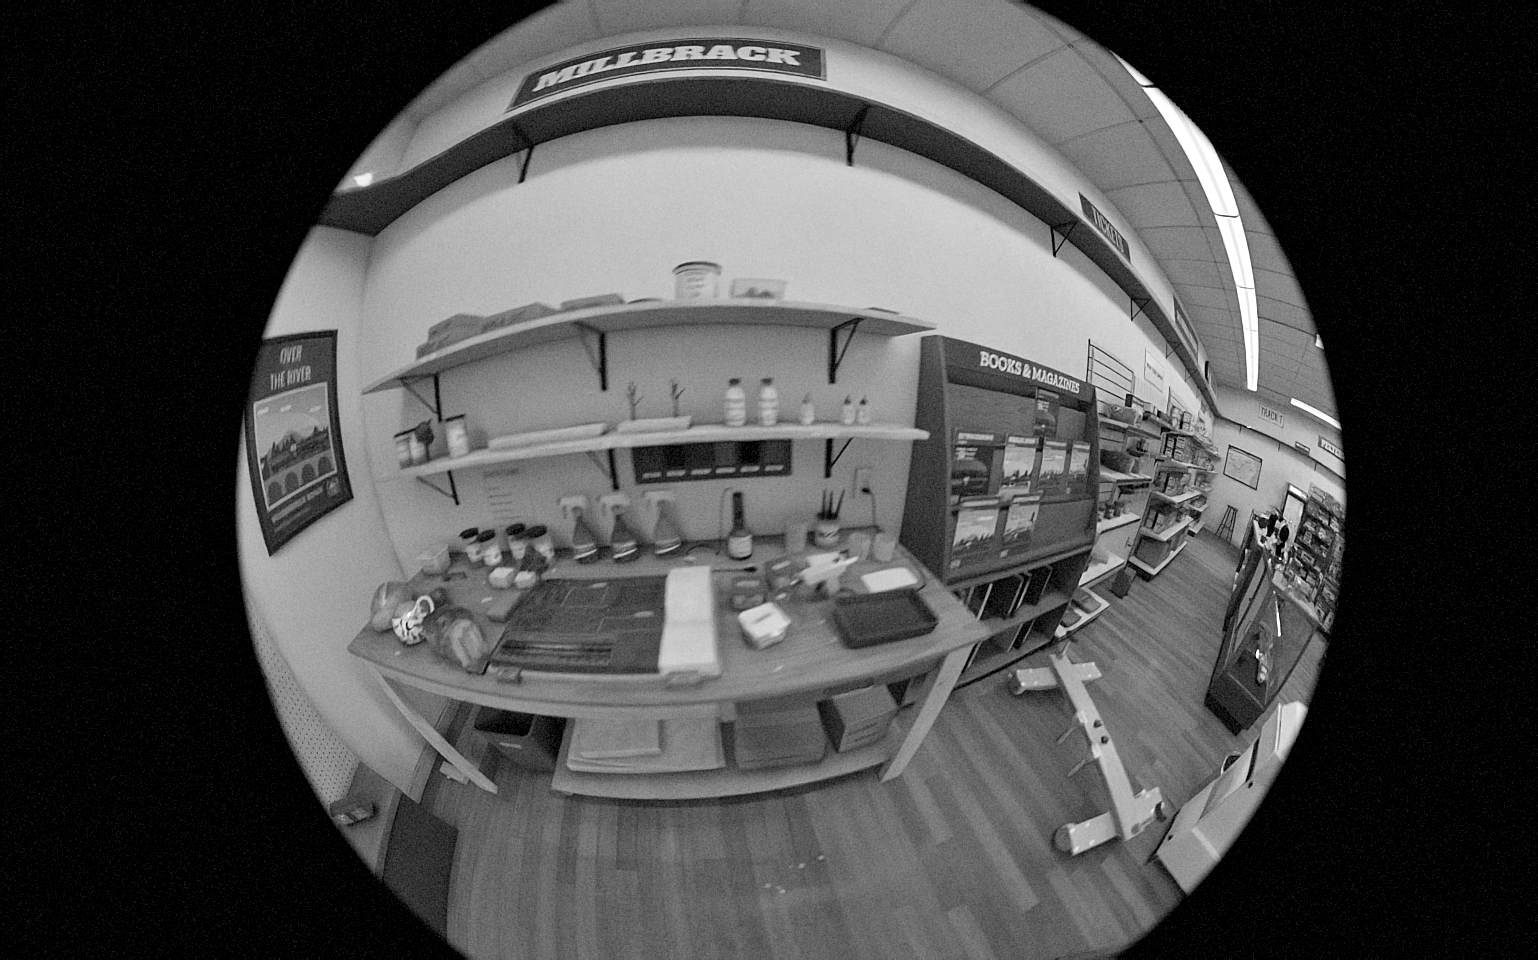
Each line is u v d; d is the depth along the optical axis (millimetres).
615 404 858
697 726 979
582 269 671
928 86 500
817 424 910
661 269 738
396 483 668
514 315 530
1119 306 1113
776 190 700
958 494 1058
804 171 683
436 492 754
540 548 809
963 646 626
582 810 729
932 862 615
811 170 684
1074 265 964
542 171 459
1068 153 614
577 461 888
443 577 665
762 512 1100
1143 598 1772
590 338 764
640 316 647
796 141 624
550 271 640
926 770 1004
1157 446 1737
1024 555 1143
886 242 831
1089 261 965
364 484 550
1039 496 1083
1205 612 1288
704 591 687
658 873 574
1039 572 1340
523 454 630
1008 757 968
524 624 558
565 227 592
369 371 455
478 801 539
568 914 287
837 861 677
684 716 552
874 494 1174
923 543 1103
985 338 1034
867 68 451
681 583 697
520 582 723
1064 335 1105
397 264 341
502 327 530
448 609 462
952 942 274
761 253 783
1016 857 521
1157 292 1144
